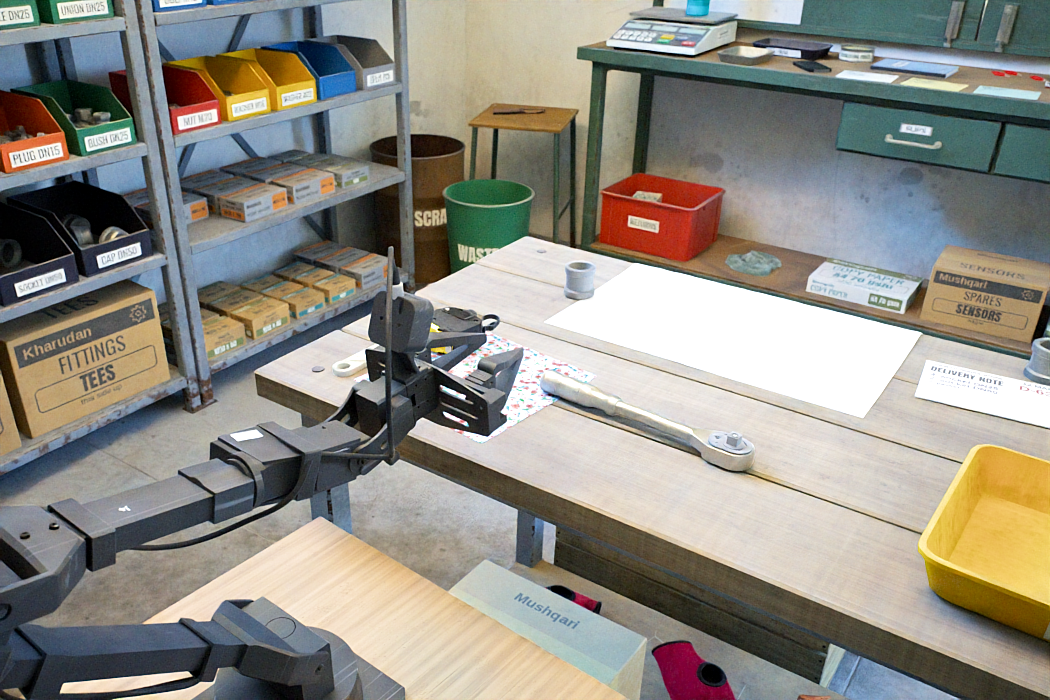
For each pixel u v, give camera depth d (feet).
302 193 9.113
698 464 3.116
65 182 8.053
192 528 7.137
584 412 3.413
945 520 2.652
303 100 8.678
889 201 10.147
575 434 3.274
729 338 3.955
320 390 3.531
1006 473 2.926
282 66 8.898
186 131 7.733
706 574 2.734
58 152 6.882
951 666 2.378
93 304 7.720
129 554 6.857
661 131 11.374
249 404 8.808
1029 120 7.847
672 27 9.675
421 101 12.123
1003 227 9.594
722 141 10.975
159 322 8.148
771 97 10.438
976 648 2.383
